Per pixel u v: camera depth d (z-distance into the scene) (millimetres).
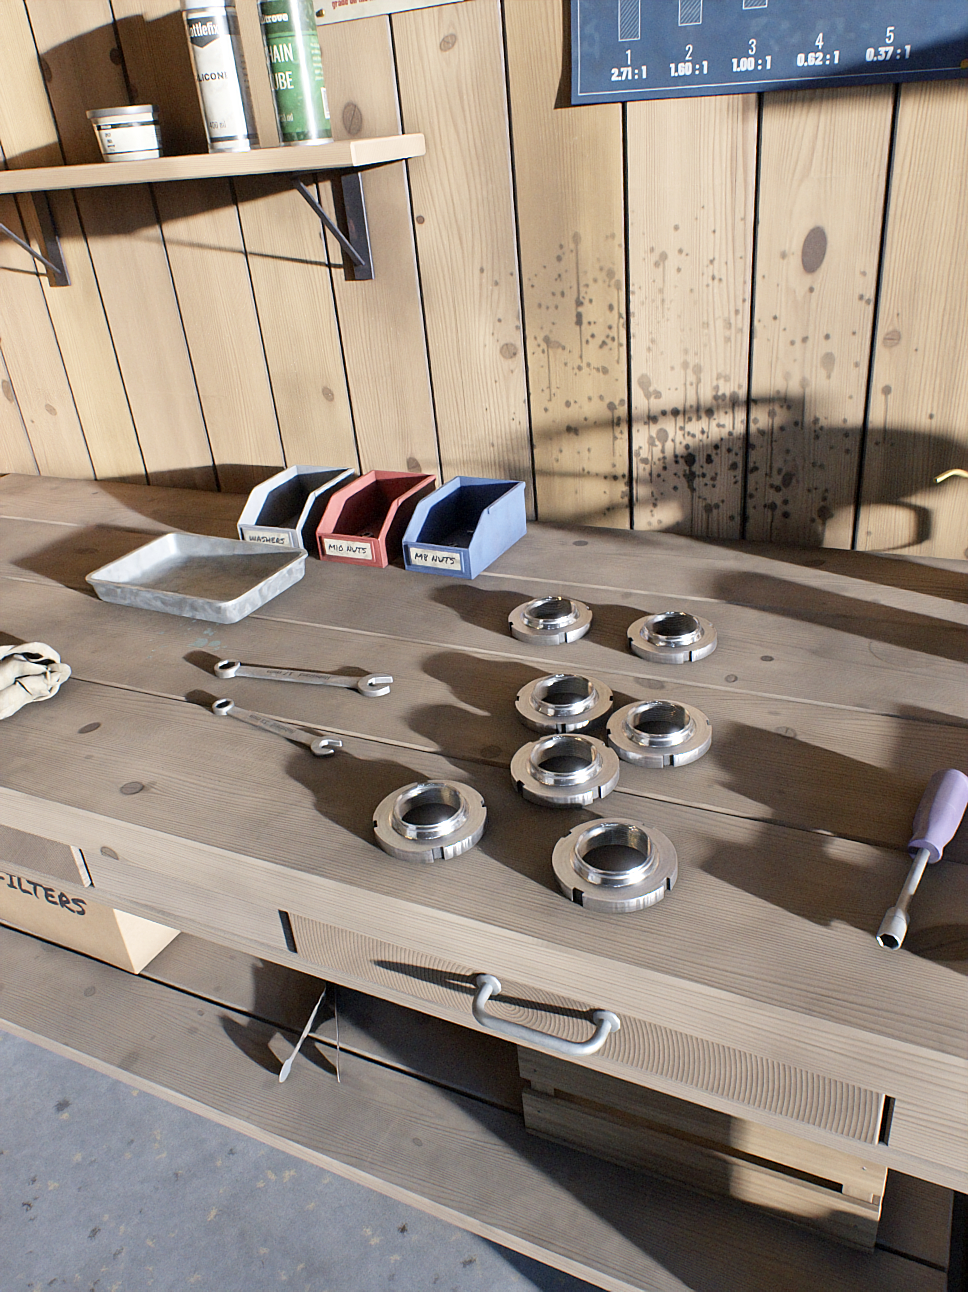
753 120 1065
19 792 917
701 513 1301
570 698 978
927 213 1035
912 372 1111
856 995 632
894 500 1185
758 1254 1061
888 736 876
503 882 753
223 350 1514
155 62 1339
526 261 1246
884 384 1130
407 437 1443
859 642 1025
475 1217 1123
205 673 1089
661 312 1202
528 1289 1312
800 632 1054
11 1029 1439
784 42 1017
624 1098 1100
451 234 1272
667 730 914
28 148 1499
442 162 1234
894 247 1062
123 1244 1413
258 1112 1268
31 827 932
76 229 1530
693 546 1278
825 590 1136
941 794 757
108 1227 1438
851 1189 1029
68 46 1386
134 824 858
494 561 1291
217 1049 1361
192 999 1445
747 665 1004
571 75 1124
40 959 1543
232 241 1417
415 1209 1421
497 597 1195
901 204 1041
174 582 1312
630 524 1357
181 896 948
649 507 1329
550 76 1134
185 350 1547
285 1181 1477
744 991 643
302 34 1131
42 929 1579
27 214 1559
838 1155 1000
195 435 1620
